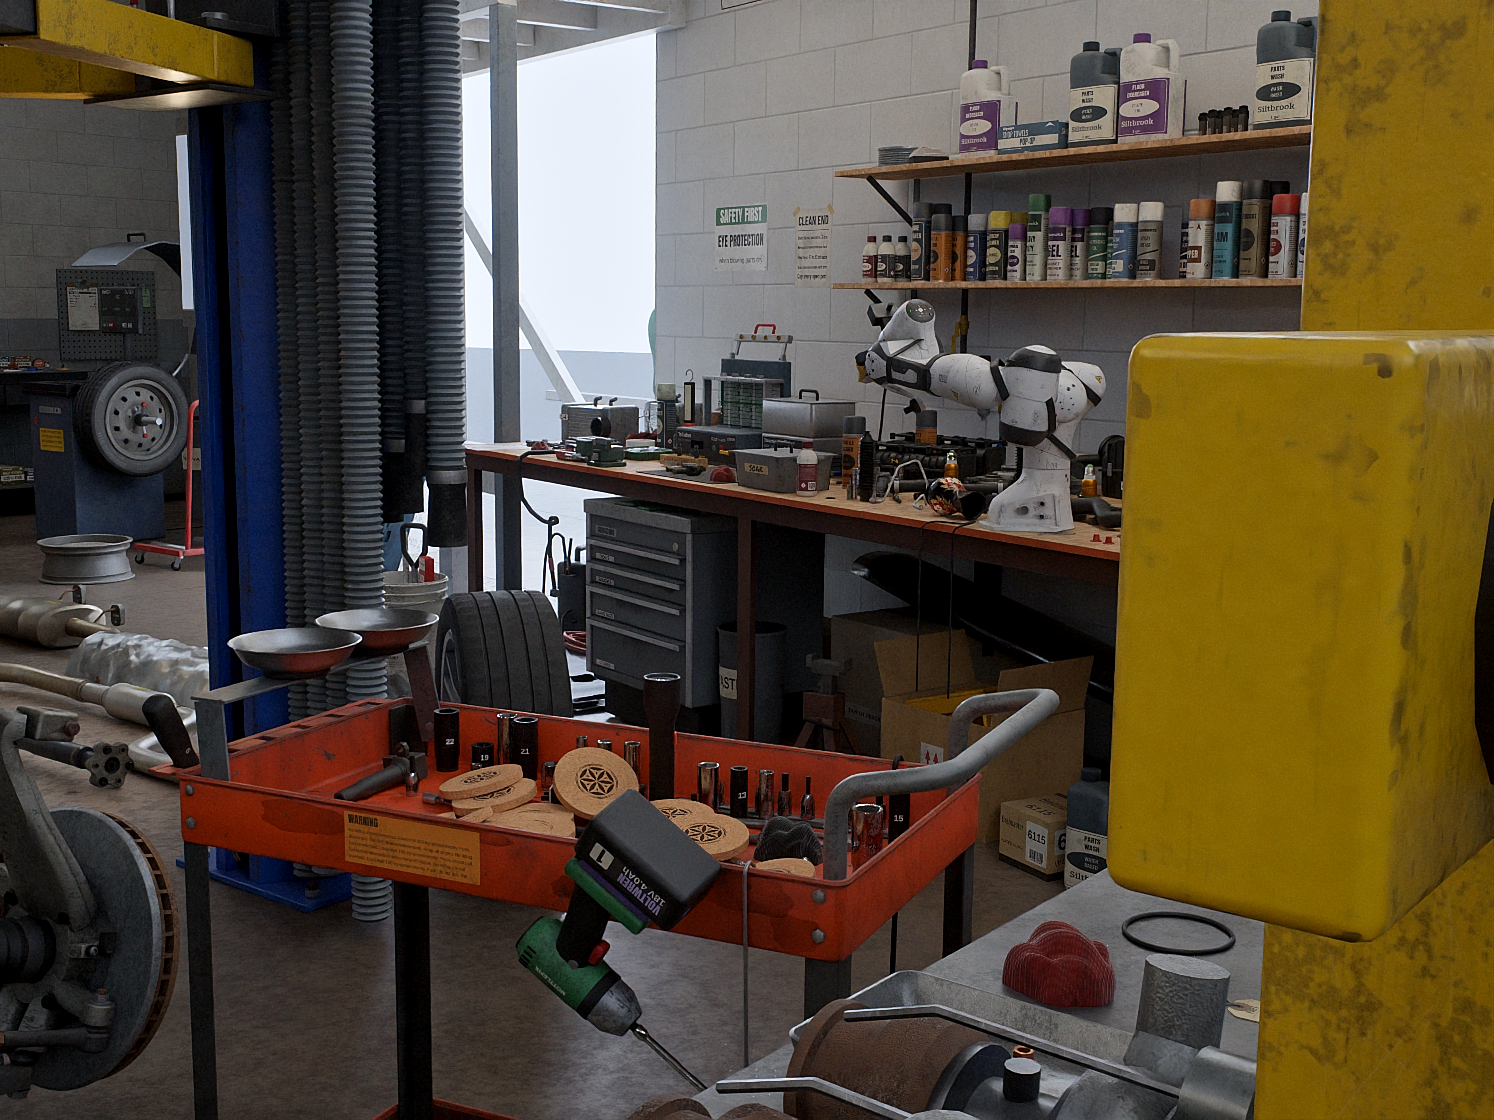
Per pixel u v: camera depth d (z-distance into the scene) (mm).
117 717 5421
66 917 2271
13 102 10800
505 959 3481
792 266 6153
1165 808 177
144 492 9547
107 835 2327
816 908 1552
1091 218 4747
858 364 4095
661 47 6744
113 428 9125
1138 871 179
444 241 3513
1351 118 361
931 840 1764
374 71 3654
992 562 3939
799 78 6034
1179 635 174
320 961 3460
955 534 4036
